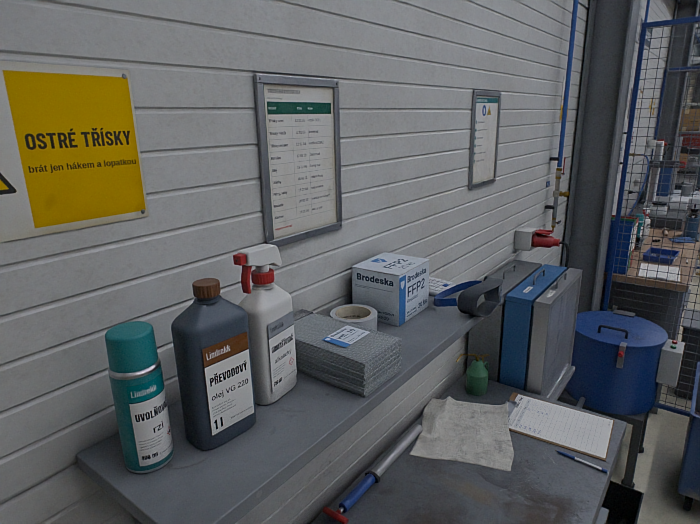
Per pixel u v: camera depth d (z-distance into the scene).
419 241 1.452
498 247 2.000
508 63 1.779
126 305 0.736
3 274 0.600
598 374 2.384
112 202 0.693
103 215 0.685
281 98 0.915
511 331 1.729
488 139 1.731
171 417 0.788
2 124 0.574
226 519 0.593
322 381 0.885
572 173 2.729
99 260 0.693
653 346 2.277
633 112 2.653
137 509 0.607
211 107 0.802
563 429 1.509
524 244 2.121
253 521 1.047
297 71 0.943
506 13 1.694
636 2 2.432
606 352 2.335
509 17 1.724
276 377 0.813
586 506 1.217
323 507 1.257
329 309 1.145
